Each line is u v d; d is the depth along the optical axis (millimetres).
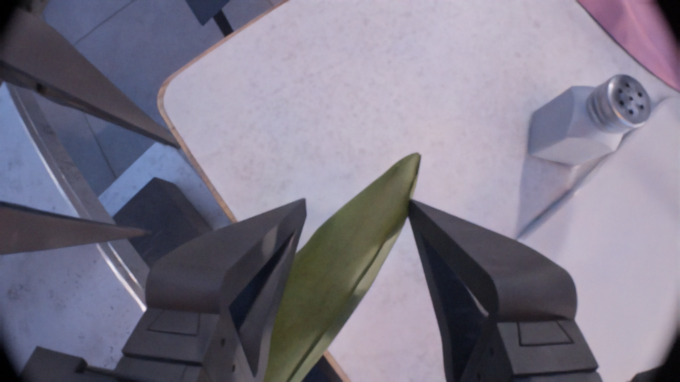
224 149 293
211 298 71
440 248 104
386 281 272
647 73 298
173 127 299
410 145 290
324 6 314
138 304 252
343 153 290
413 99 297
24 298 254
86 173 1067
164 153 915
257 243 92
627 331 247
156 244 774
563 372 58
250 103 299
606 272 256
